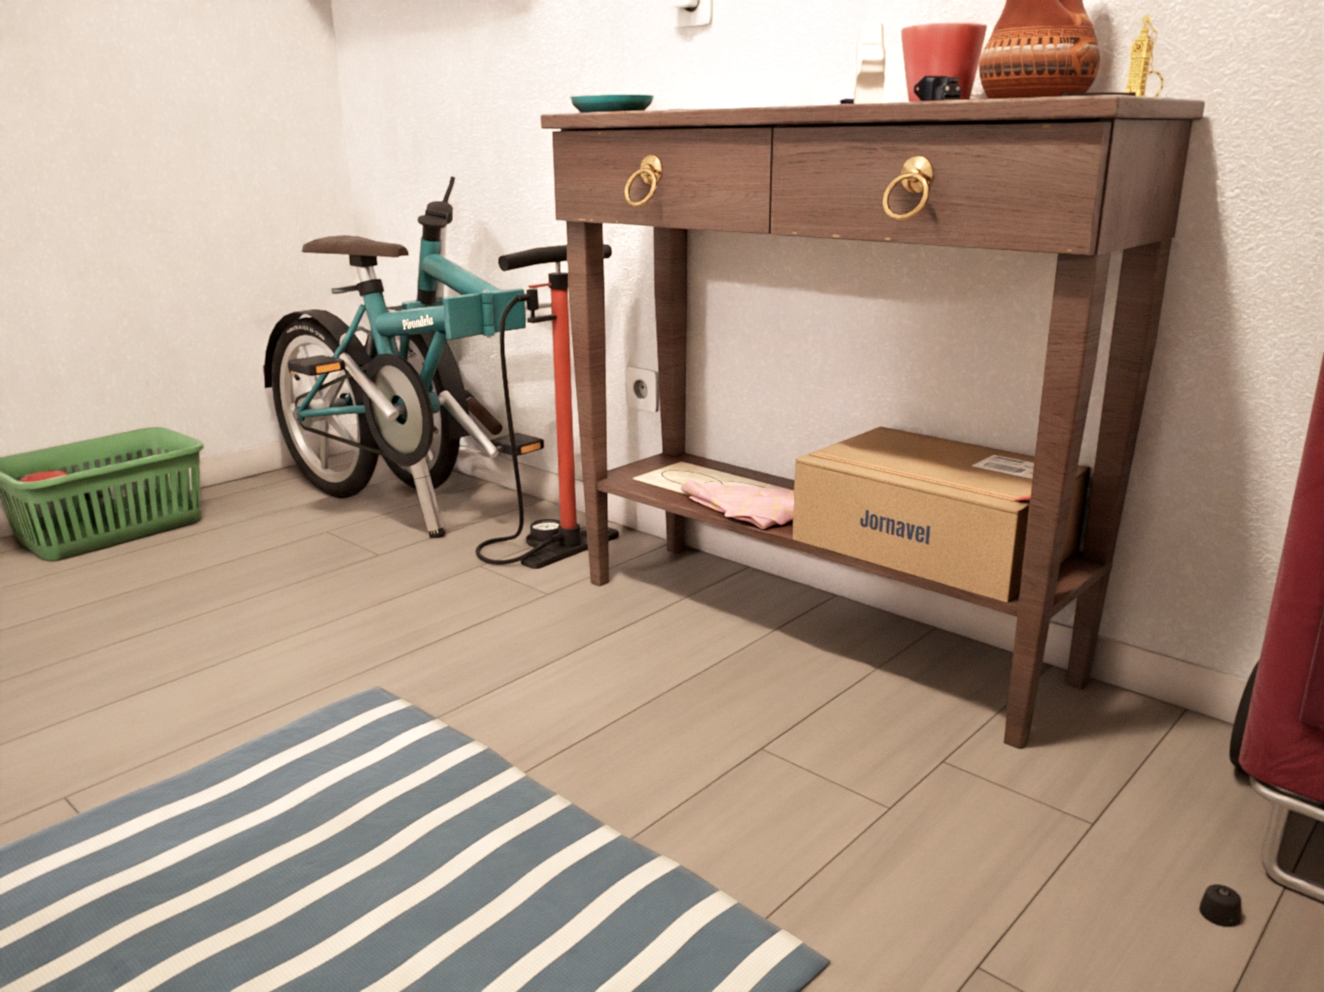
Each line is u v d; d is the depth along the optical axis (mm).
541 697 1487
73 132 2052
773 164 1342
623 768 1318
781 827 1202
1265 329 1261
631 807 1241
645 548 2025
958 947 1022
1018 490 1339
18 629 1712
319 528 2146
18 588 1870
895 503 1384
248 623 1725
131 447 2243
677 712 1445
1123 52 1290
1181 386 1343
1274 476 1296
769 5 1611
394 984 980
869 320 1633
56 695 1506
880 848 1165
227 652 1628
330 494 2323
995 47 1217
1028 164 1121
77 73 2035
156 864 1146
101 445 2197
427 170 2298
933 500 1343
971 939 1032
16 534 2055
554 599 1804
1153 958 1006
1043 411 1204
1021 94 1213
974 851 1159
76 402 2165
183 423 2342
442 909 1075
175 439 2223
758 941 1025
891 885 1107
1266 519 1315
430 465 2293
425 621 1726
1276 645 1041
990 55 1223
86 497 2127
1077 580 1372
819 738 1379
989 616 1612
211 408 2383
